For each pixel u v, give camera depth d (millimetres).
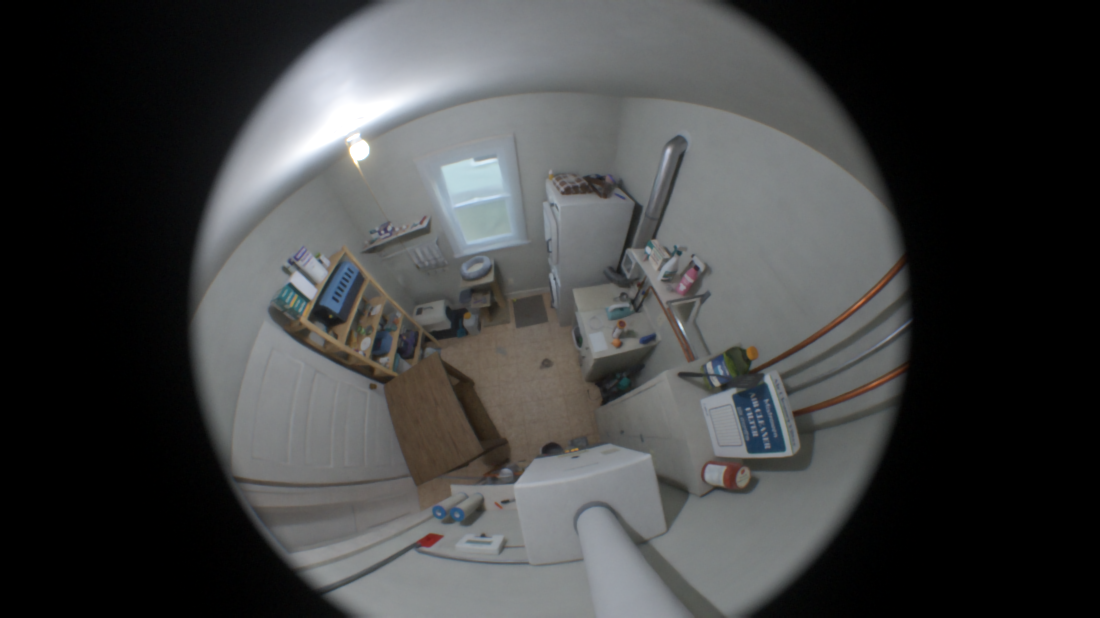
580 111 1037
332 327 1009
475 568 239
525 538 314
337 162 778
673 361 1277
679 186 854
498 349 2473
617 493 375
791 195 286
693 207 812
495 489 741
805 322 341
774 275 459
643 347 1466
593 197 1233
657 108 701
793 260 360
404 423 1151
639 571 103
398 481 1143
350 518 545
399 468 1218
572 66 291
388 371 1377
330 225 1003
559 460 678
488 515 613
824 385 242
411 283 2233
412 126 861
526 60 233
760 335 561
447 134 1015
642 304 1608
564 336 2538
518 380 2246
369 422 1111
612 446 728
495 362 2378
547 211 1473
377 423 1201
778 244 409
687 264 990
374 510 807
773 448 230
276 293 480
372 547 191
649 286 1383
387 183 1162
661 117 717
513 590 169
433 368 1405
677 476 520
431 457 1031
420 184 1292
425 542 315
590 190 1267
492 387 2205
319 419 657
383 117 372
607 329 1559
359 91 107
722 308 781
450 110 861
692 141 619
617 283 1693
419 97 333
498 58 198
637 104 830
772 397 269
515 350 2459
